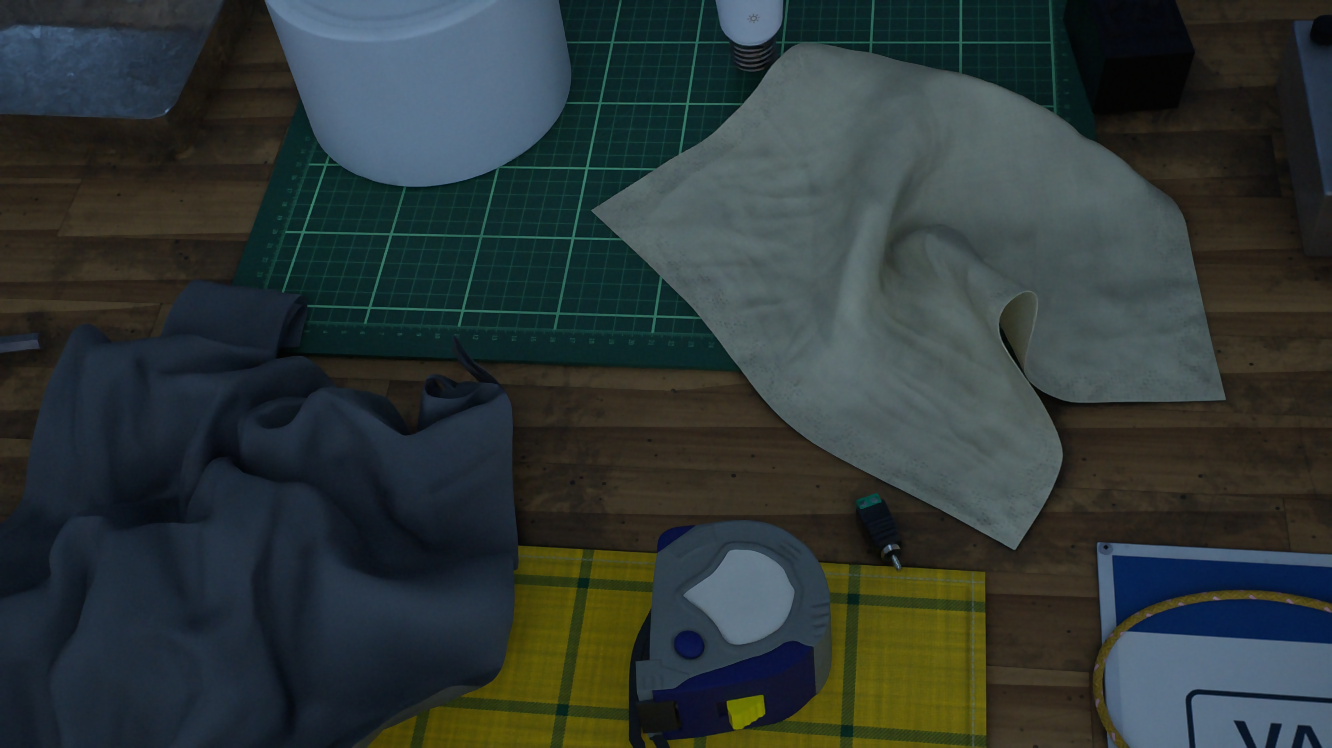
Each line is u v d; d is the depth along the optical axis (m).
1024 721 0.634
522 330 0.785
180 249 0.851
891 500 0.704
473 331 0.788
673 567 0.639
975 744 0.627
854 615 0.668
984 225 0.791
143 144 0.893
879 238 0.760
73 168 0.901
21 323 0.831
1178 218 0.777
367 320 0.801
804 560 0.634
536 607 0.688
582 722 0.652
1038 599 0.666
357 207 0.851
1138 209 0.779
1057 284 0.763
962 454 0.713
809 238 0.796
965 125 0.803
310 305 0.812
